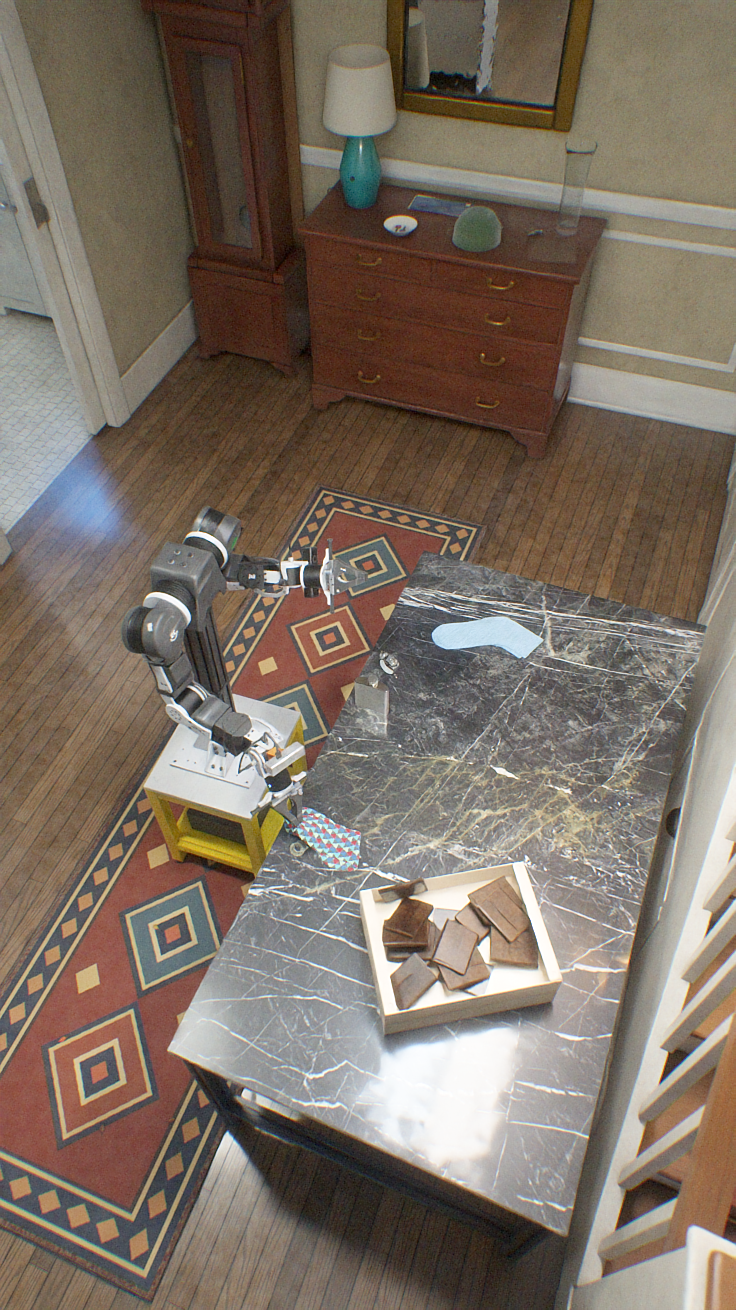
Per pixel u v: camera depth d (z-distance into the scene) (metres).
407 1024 1.785
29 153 3.228
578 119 3.328
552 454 3.970
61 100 3.258
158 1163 2.314
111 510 3.811
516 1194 1.644
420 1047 1.799
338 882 2.012
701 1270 1.182
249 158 3.624
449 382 3.832
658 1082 1.902
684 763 2.627
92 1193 2.278
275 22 3.426
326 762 2.202
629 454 3.956
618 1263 2.012
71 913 2.722
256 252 3.935
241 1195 2.272
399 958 1.815
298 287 4.140
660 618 2.461
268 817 2.733
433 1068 1.775
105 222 3.665
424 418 4.146
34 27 3.073
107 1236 2.224
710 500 3.766
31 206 3.325
